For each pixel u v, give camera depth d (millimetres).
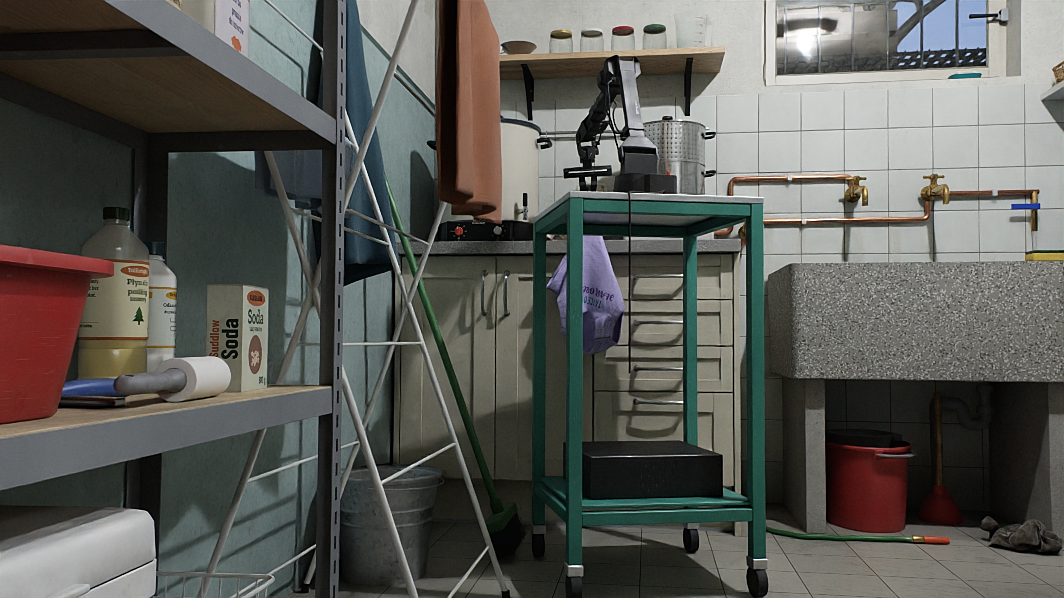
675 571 2318
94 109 1346
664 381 2783
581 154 2737
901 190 3270
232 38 1306
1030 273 2680
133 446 866
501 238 2919
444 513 2922
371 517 2155
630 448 2275
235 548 1824
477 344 2864
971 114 3250
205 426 1004
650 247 2765
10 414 788
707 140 3367
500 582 2049
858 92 3303
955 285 2706
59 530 844
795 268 2771
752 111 3350
